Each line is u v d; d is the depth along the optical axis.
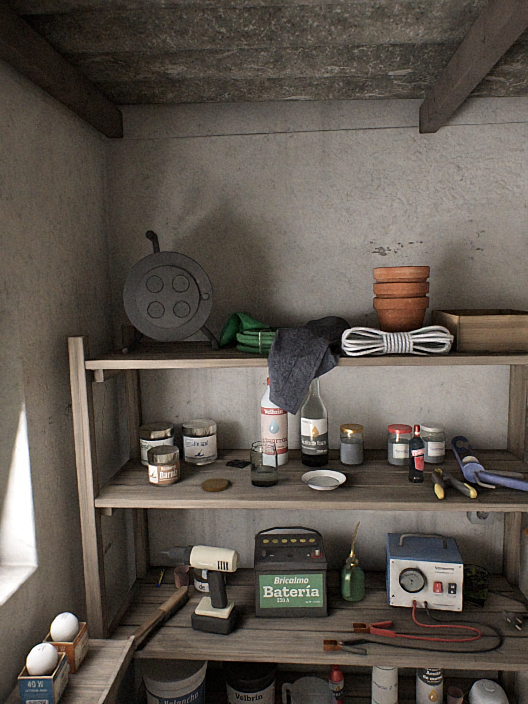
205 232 1.635
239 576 1.709
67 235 1.376
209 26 1.125
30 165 1.192
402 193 1.574
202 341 1.658
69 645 1.121
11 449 1.167
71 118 1.416
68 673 1.131
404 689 1.704
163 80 1.468
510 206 1.556
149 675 1.523
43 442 1.235
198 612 1.431
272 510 1.739
